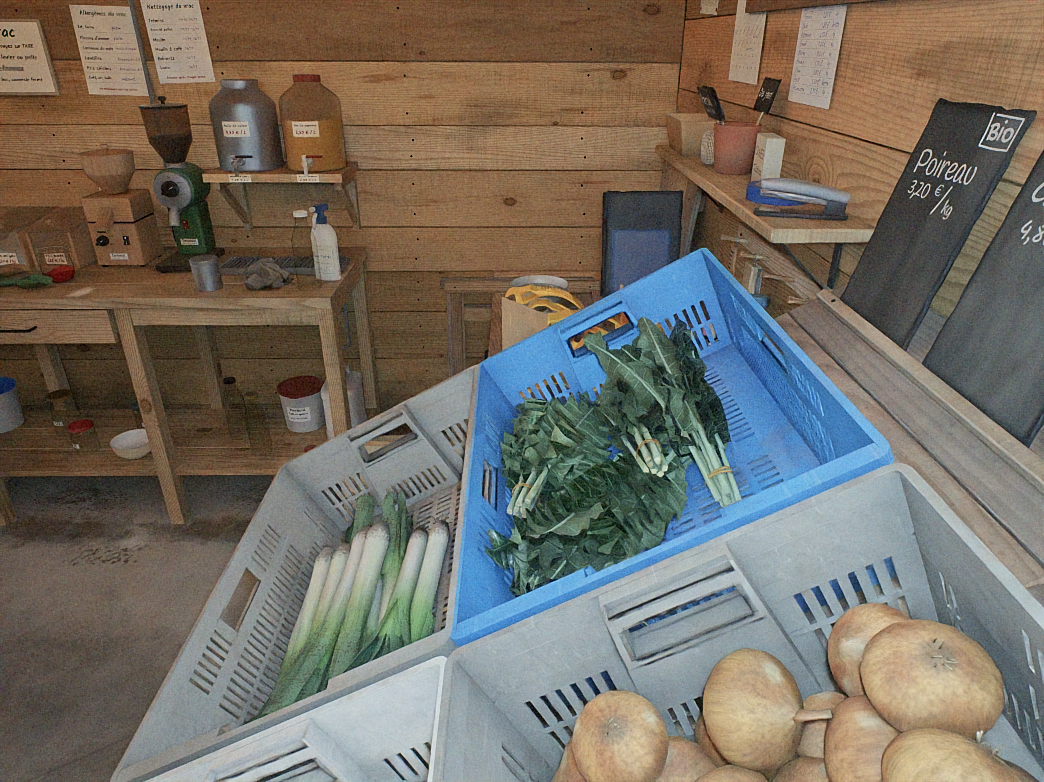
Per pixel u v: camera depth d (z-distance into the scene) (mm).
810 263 1374
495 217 2639
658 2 2334
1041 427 678
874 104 1127
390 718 628
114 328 2197
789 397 829
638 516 804
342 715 628
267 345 2852
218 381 2841
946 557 492
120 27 2331
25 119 2456
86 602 2189
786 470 820
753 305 840
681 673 574
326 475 1229
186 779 663
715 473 813
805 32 1376
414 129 2494
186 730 799
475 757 550
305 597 1073
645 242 1905
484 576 735
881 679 432
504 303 1448
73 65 2383
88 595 2216
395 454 1187
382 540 1043
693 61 2251
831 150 1279
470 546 744
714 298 1094
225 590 960
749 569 559
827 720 508
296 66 2398
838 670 501
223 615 2142
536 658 598
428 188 2587
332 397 2326
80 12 2309
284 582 1069
